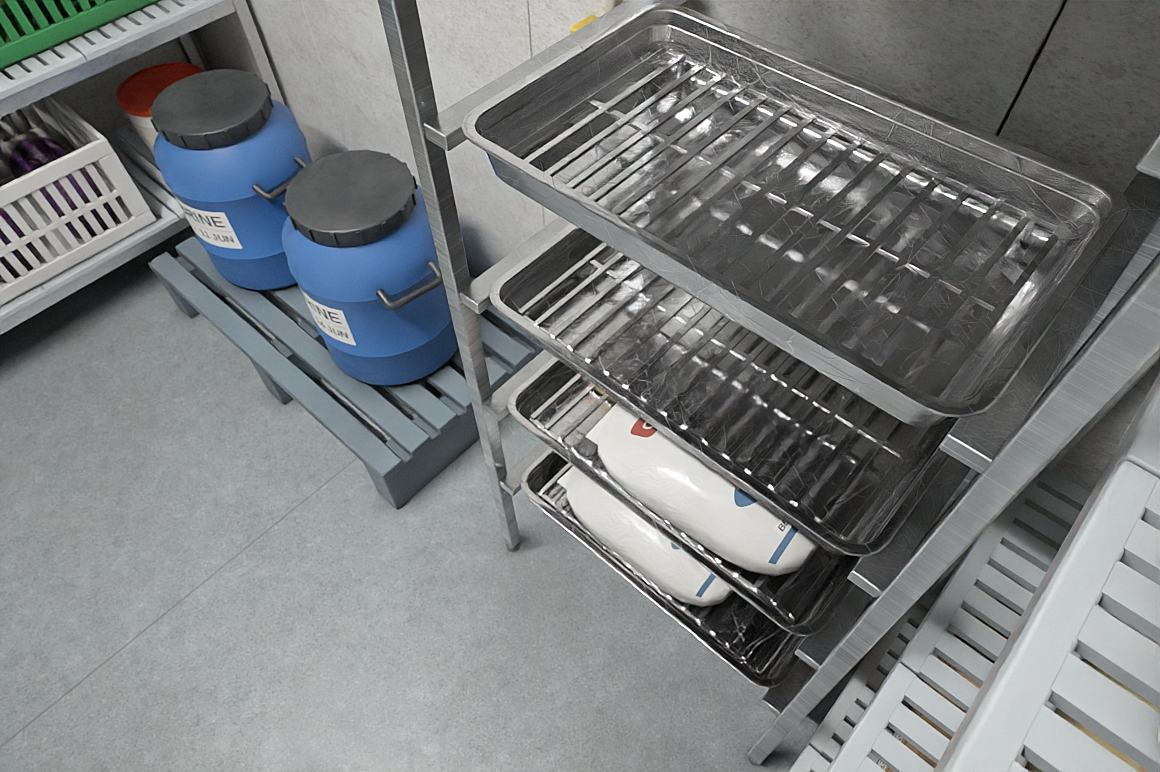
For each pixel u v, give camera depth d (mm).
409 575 1509
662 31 854
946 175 711
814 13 829
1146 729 366
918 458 829
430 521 1578
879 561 703
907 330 642
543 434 1068
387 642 1431
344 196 1321
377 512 1593
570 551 1534
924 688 779
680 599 1181
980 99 765
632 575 1188
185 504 1611
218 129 1448
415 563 1524
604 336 950
